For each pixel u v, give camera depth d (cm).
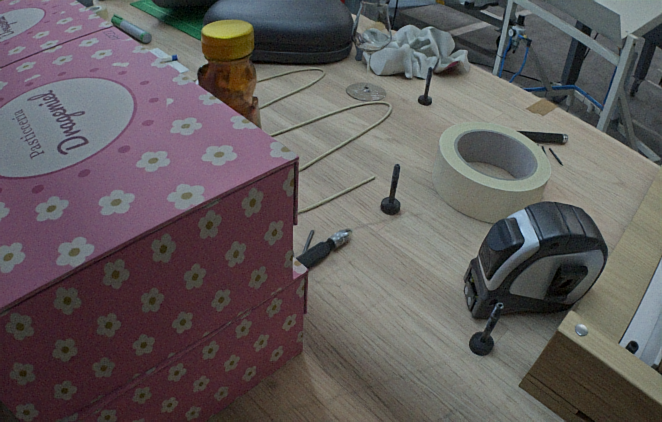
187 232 18.7
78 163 19.9
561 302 34.2
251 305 24.5
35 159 20.0
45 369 16.5
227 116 23.2
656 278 36.0
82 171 19.5
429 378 30.8
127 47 29.5
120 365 19.7
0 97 24.5
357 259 38.6
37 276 15.0
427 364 31.7
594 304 33.7
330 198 43.6
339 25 62.3
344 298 35.7
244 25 36.1
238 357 26.3
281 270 24.7
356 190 45.0
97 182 19.0
